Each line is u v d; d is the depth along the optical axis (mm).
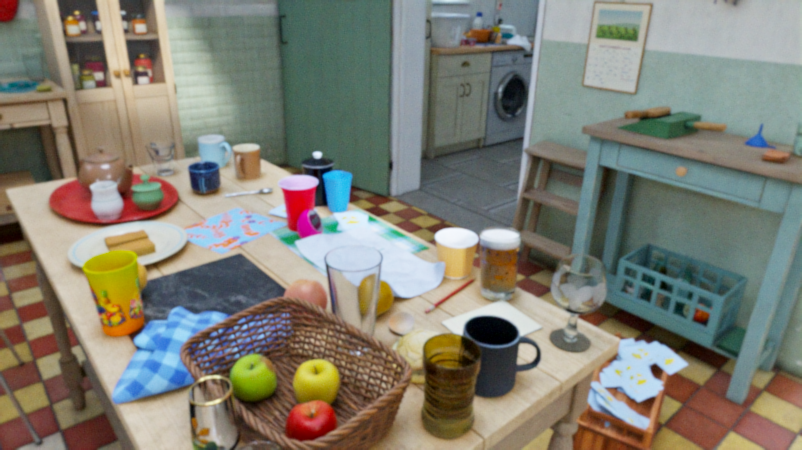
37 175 3273
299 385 747
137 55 3310
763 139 1894
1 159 3132
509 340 843
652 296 2129
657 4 2155
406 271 1158
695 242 2263
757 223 2067
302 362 860
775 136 1955
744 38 1957
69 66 2921
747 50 1958
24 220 1355
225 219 1389
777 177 1656
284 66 4026
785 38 1865
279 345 872
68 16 3118
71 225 1334
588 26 2395
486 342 867
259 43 3926
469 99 4693
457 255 1104
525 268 2850
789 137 1923
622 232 2484
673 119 1983
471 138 4856
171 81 3285
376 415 661
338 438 606
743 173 1755
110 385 810
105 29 2977
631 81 2303
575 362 889
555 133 2654
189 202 1494
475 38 4791
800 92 1868
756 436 1798
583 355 907
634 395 1615
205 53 3698
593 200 2206
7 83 2699
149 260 1130
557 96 2597
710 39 2041
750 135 2015
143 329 939
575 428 1015
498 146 5079
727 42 2001
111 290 881
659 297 2162
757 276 2112
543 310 1032
